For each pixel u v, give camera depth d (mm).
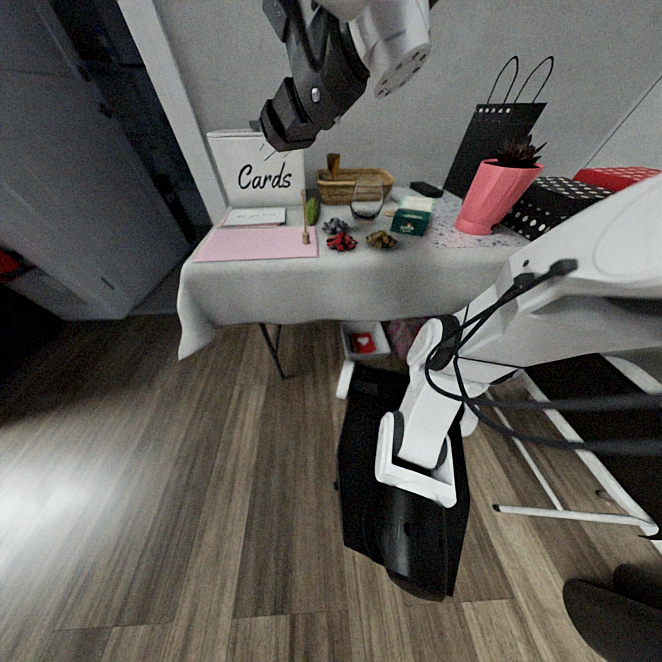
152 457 805
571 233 167
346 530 543
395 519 443
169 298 1486
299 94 256
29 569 610
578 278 152
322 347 1167
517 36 535
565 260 157
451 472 493
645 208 123
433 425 508
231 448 823
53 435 863
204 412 923
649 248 116
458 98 620
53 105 977
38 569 610
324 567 607
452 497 462
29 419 909
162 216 1655
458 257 429
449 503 468
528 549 628
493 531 655
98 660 508
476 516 680
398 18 181
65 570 608
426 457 522
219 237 491
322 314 544
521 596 568
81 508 703
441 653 510
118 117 1628
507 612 550
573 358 583
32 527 672
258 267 421
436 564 384
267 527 667
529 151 376
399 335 1087
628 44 554
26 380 1042
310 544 640
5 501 718
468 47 546
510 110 502
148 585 588
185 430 872
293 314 525
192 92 587
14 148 852
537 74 589
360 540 530
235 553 628
